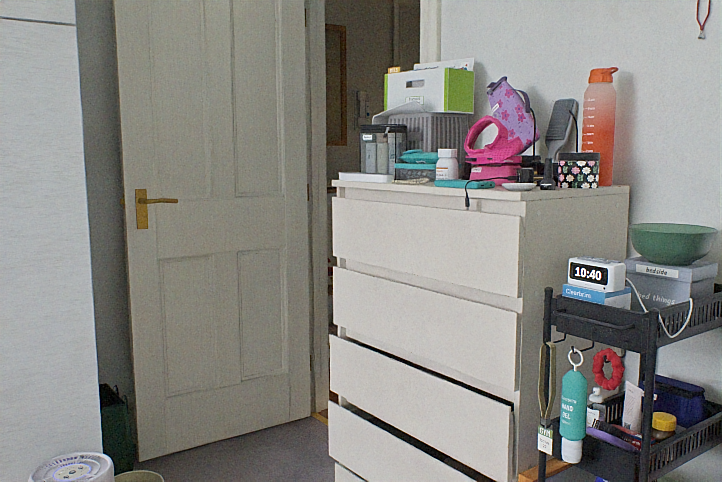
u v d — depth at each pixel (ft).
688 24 4.782
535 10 5.857
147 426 8.281
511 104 5.588
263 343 9.142
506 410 4.612
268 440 8.950
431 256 5.178
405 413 5.545
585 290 4.123
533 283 4.591
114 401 8.325
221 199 8.502
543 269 4.640
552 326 4.777
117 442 7.773
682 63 4.841
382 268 5.900
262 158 8.813
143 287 8.052
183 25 8.011
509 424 4.610
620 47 5.228
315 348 9.736
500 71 6.242
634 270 4.547
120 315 8.629
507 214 4.664
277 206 8.976
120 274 8.570
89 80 8.082
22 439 6.261
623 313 3.892
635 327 3.836
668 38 4.910
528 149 6.053
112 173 8.368
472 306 4.859
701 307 4.204
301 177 9.136
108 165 8.328
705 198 4.790
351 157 12.008
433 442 5.282
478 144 6.550
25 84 5.944
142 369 8.162
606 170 5.034
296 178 9.093
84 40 7.997
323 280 9.735
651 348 3.738
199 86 8.210
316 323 9.697
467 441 4.961
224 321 8.721
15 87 5.899
